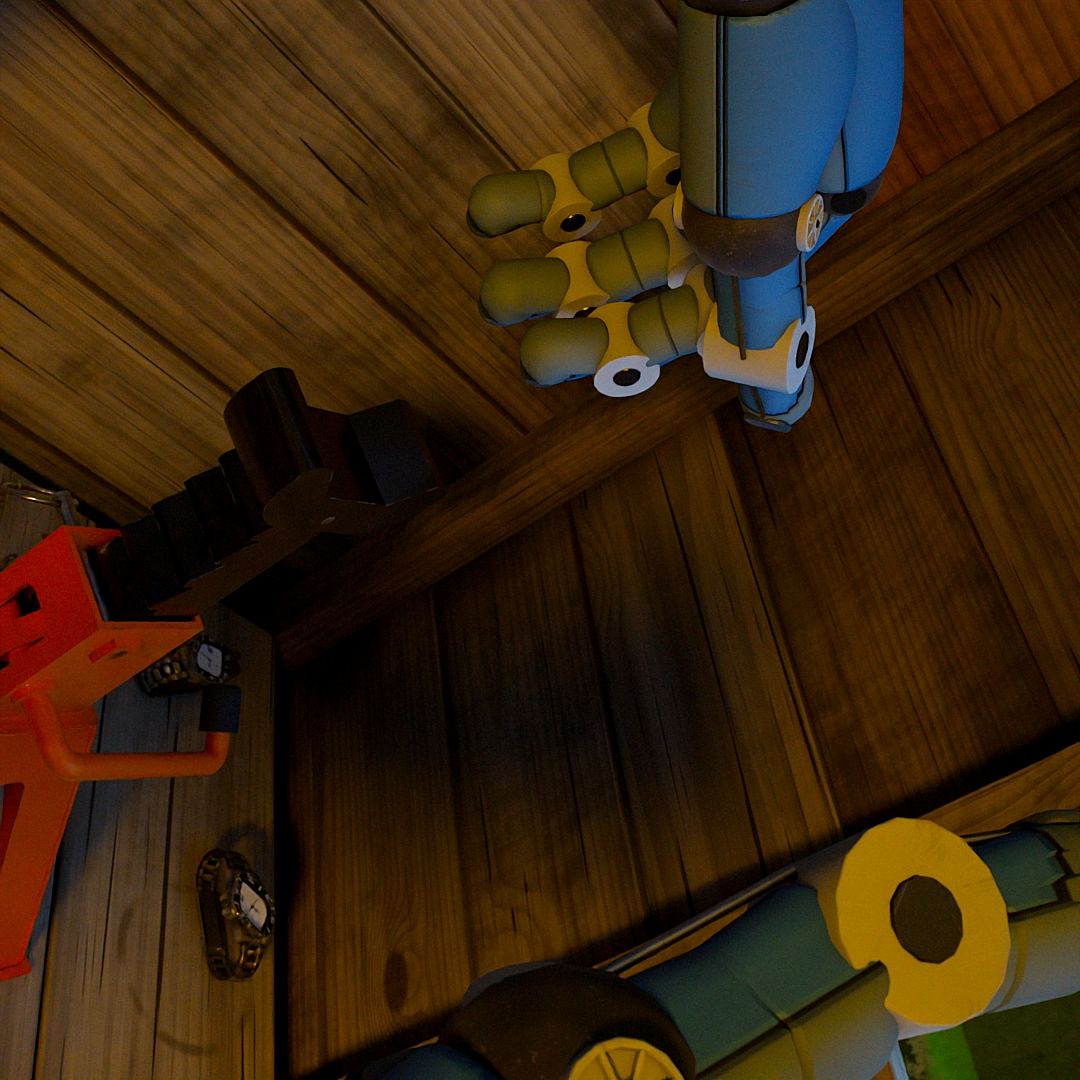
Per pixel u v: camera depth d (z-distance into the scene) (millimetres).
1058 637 759
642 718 918
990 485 838
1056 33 868
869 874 186
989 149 907
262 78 824
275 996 996
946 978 184
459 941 911
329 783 1085
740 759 848
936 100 891
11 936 730
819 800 795
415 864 975
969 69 876
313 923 1006
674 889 835
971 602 799
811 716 837
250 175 876
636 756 906
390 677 1096
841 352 965
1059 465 811
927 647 805
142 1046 807
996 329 891
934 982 183
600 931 847
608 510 1040
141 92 814
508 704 1001
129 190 866
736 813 831
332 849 1045
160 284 926
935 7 840
